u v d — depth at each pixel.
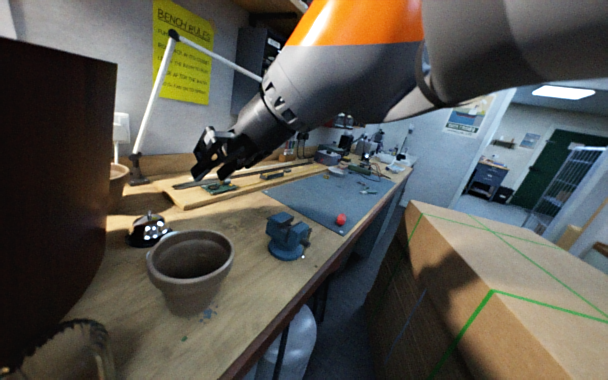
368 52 0.194
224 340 0.292
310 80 0.220
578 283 0.705
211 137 0.256
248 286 0.382
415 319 0.866
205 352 0.274
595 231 1.213
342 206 0.808
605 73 0.082
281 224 0.463
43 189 0.201
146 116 0.574
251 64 0.776
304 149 1.473
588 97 3.587
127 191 0.586
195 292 0.265
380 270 1.317
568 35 0.072
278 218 0.478
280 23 0.829
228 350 0.281
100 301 0.304
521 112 5.055
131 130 0.632
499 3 0.077
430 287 0.814
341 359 1.088
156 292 0.334
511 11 0.076
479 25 0.087
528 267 0.734
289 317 0.367
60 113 0.200
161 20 0.593
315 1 0.209
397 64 0.203
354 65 0.202
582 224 2.422
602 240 1.192
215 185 0.668
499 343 0.517
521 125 5.091
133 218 0.487
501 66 0.096
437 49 0.112
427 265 0.866
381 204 0.928
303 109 0.239
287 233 0.455
